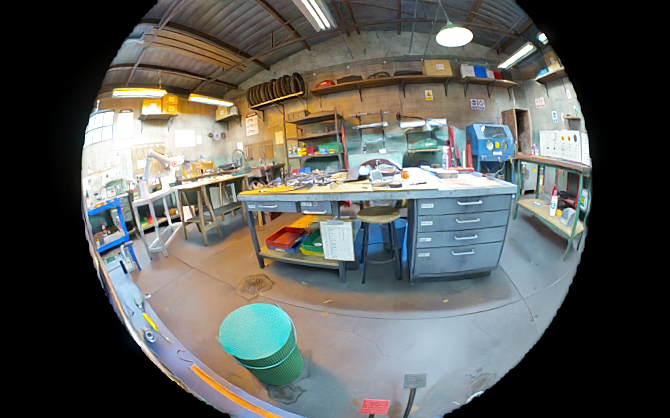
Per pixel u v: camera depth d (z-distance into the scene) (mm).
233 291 1166
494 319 597
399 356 606
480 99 2851
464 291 929
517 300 622
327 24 1629
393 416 247
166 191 1937
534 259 872
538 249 951
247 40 2726
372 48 3298
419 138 3422
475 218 920
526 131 2321
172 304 847
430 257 1045
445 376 396
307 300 1112
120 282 336
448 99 3080
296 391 439
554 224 853
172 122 3056
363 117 3659
